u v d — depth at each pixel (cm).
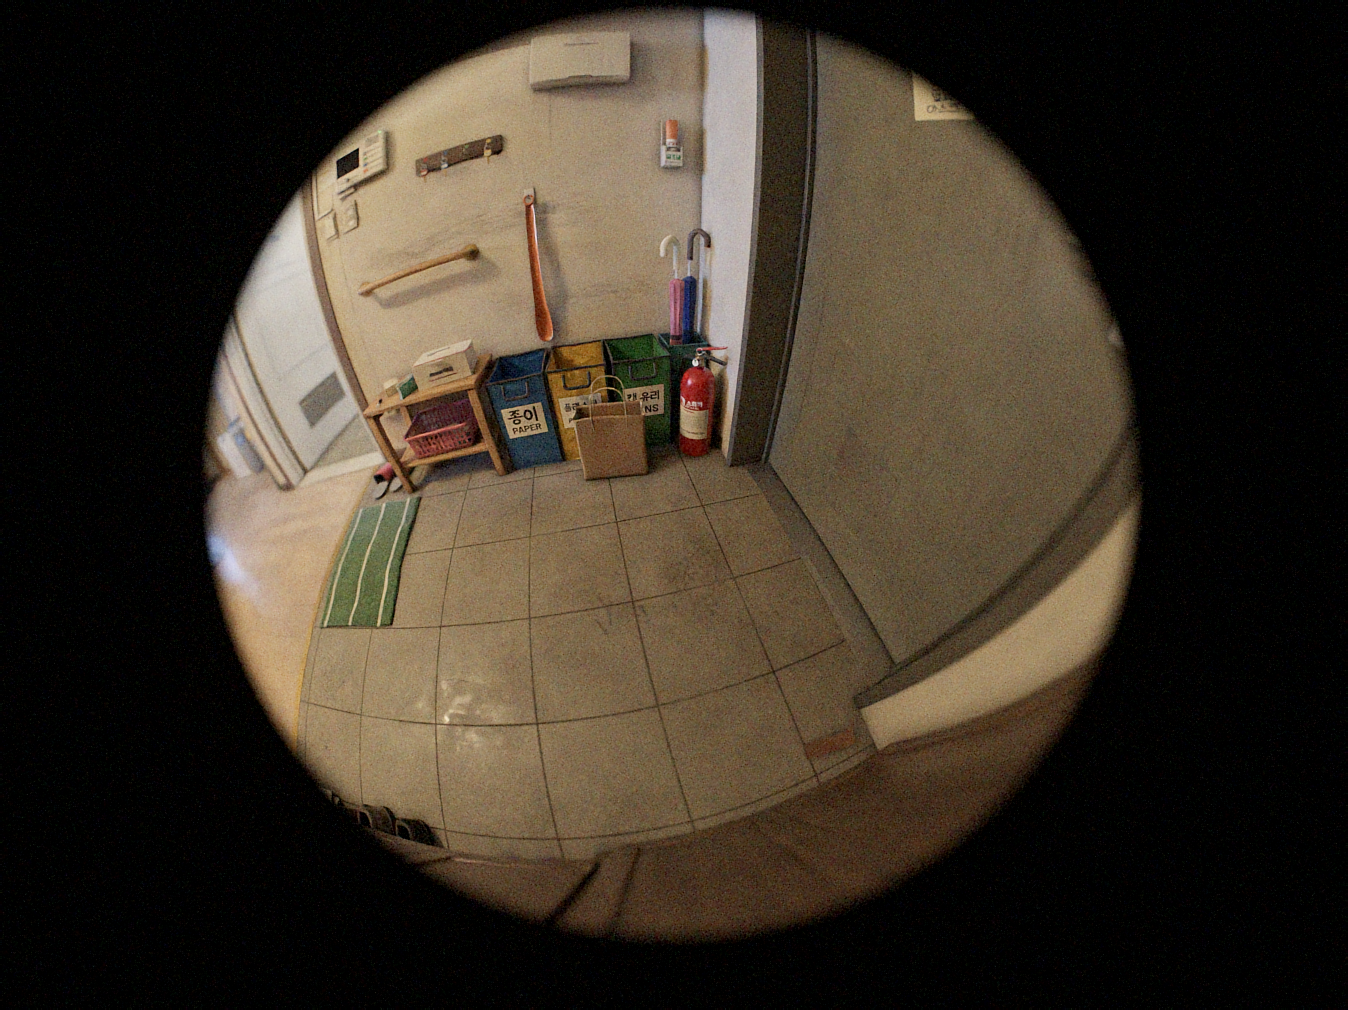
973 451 44.8
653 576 93.9
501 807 42.6
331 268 66.5
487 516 109.2
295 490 114.0
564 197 87.7
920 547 60.7
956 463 49.2
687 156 85.8
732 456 126.3
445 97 42.0
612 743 58.8
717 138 72.6
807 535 104.0
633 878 21.2
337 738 40.0
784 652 75.7
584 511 112.4
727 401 121.5
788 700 65.9
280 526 93.0
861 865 11.0
